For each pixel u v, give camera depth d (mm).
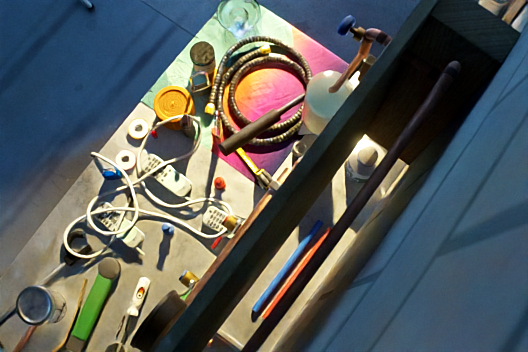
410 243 515
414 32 779
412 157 1280
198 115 1546
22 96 2509
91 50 2555
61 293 1445
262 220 721
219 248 1473
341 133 780
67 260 1443
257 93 1560
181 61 1575
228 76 1553
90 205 1471
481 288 235
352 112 752
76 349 1392
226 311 1088
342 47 2563
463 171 504
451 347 220
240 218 1489
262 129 1010
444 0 810
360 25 2587
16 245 2367
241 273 820
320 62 1580
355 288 659
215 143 1530
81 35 2572
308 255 1458
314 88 944
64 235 1456
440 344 235
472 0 811
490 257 253
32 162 2444
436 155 850
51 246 1470
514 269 212
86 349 1416
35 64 2541
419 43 886
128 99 2506
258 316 1437
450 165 616
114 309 1438
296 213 1022
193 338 826
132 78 2527
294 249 1473
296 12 2598
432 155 917
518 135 371
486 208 324
